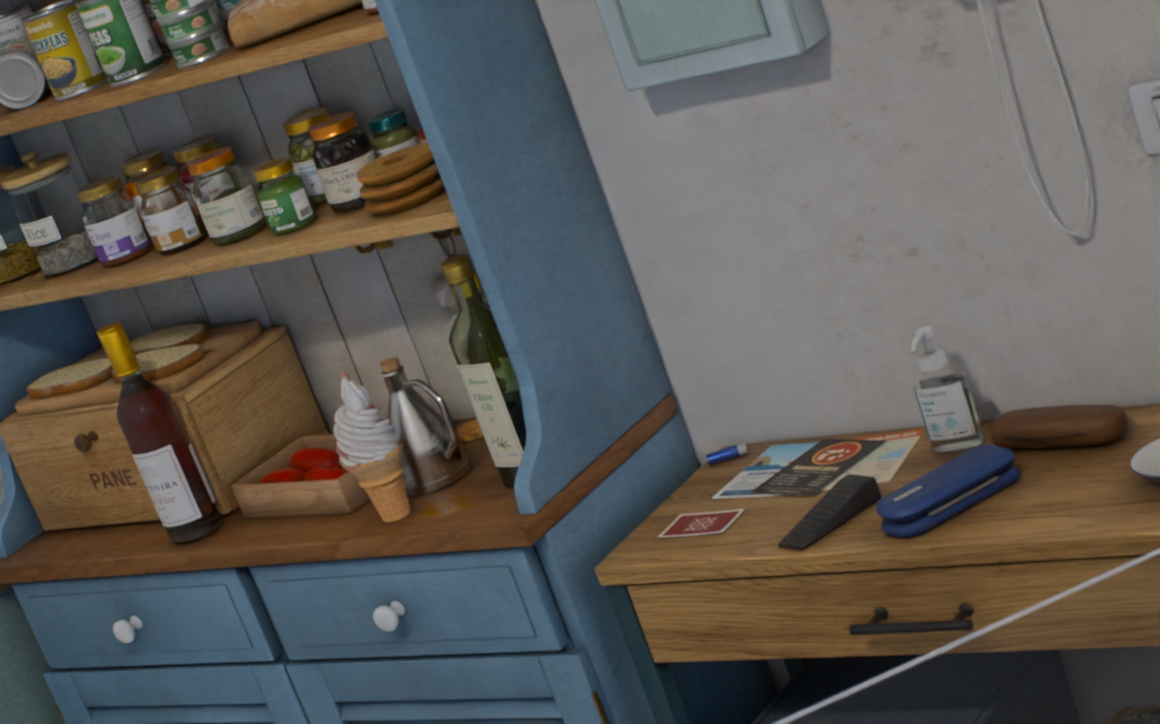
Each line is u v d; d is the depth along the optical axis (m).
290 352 3.305
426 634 2.968
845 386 2.887
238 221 3.015
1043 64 2.545
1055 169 2.596
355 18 2.773
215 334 3.321
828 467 2.818
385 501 2.933
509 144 2.797
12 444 3.375
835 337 2.861
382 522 2.961
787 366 2.920
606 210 2.935
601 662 2.876
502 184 2.783
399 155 2.865
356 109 3.067
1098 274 2.629
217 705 3.287
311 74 3.080
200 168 2.999
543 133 2.848
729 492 2.863
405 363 3.234
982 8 2.509
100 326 3.534
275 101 3.135
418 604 2.950
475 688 2.970
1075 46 2.515
